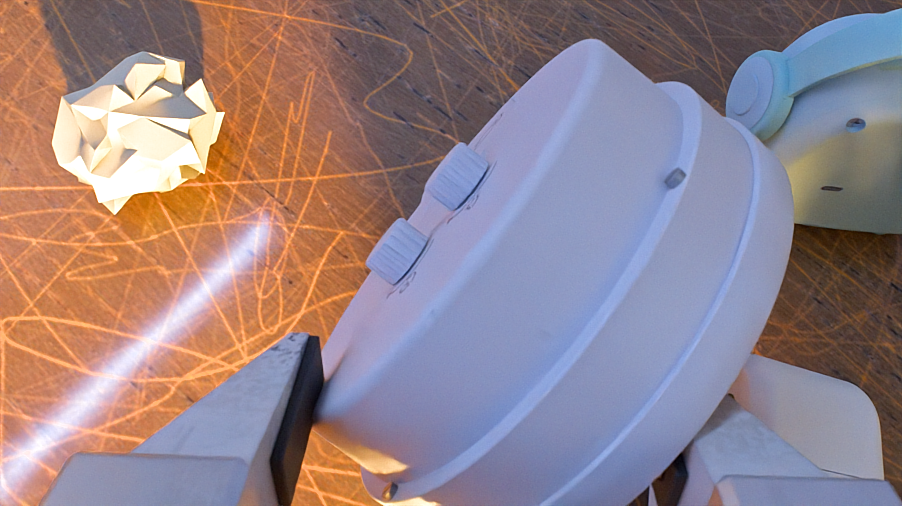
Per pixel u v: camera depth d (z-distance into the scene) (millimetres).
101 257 263
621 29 349
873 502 82
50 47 297
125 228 269
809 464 92
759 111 237
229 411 98
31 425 236
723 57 351
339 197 288
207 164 285
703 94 339
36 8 304
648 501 255
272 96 303
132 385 246
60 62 295
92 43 301
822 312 299
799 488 83
